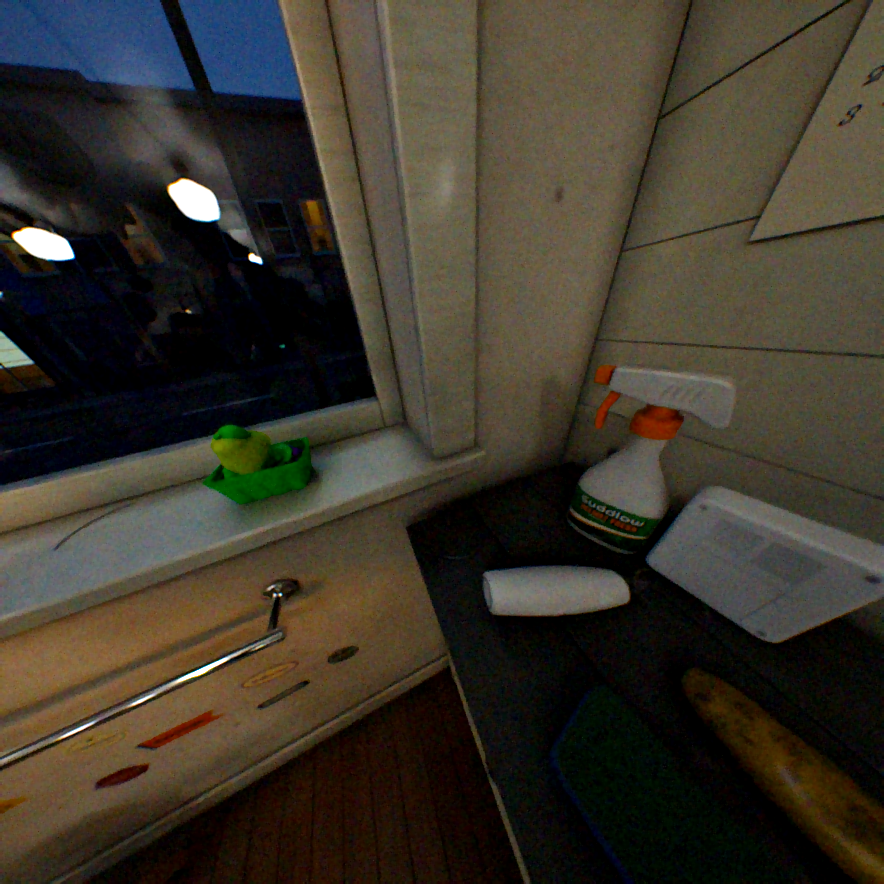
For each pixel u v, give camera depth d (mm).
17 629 207
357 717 763
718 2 181
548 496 362
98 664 299
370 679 675
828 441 191
